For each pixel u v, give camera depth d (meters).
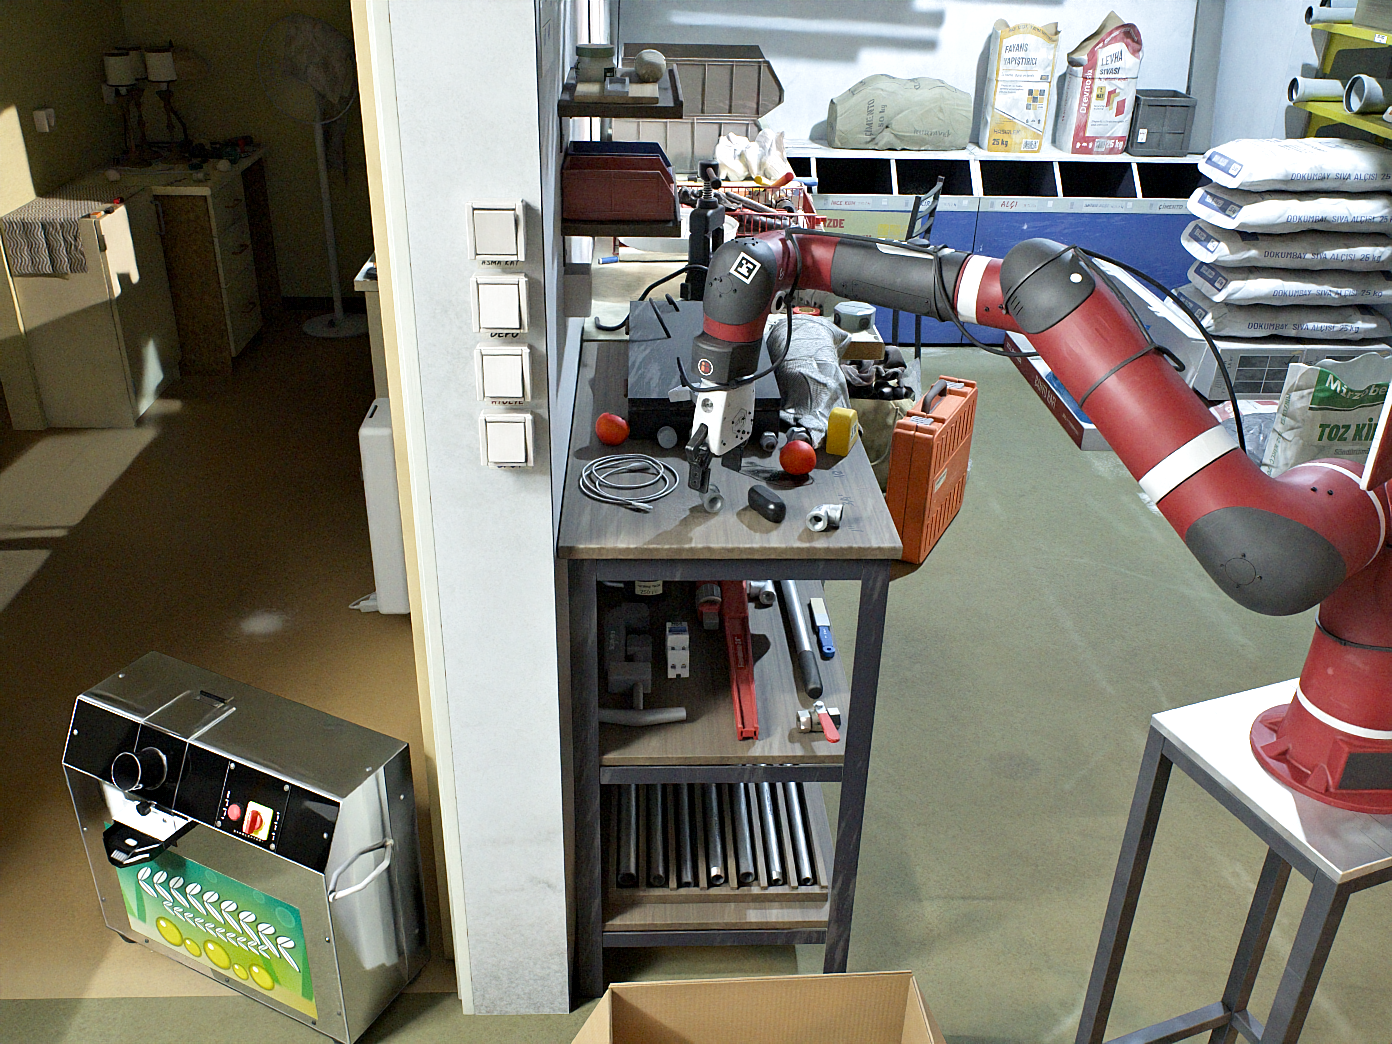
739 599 2.267
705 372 1.663
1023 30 4.820
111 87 4.686
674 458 1.981
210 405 4.462
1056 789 2.666
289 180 5.196
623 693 2.056
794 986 1.860
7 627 3.137
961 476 3.740
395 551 3.006
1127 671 3.075
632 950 2.239
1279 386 4.393
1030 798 2.638
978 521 3.784
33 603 3.241
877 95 4.883
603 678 2.093
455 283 1.515
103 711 2.022
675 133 3.834
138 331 4.245
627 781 1.925
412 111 1.420
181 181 4.442
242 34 4.926
